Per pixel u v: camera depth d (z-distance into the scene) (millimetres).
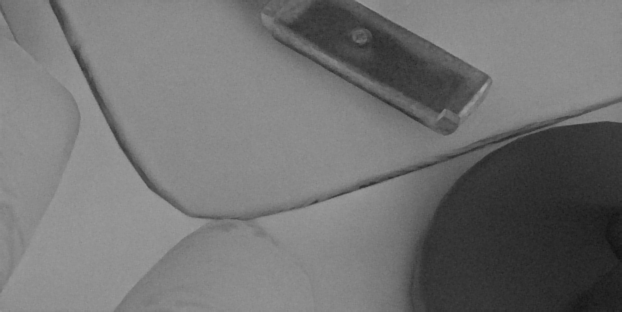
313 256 219
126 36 237
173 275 65
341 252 219
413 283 211
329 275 217
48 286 215
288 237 220
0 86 57
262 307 63
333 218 222
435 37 239
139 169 225
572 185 208
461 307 198
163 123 229
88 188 223
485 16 242
